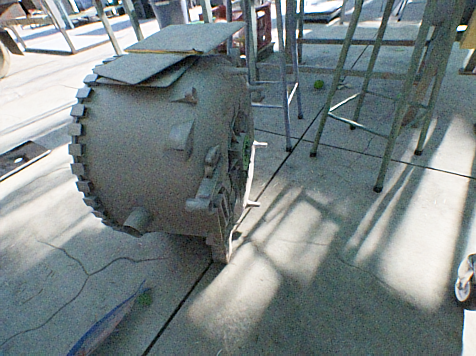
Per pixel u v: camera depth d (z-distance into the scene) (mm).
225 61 572
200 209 419
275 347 547
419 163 919
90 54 3191
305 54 2047
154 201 504
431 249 667
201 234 586
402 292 597
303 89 1539
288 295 626
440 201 780
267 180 958
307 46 2208
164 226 572
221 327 591
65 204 1008
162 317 626
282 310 602
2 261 829
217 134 479
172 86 477
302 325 572
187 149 428
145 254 775
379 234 721
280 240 749
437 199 787
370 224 750
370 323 557
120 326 623
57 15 2982
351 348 528
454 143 977
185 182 464
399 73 1011
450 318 545
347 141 1078
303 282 646
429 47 1186
